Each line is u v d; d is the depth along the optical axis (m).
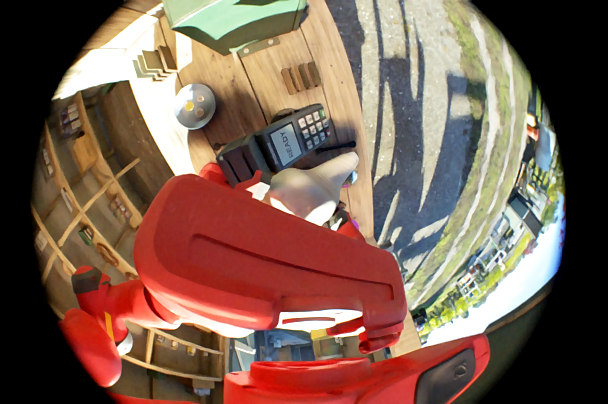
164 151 0.393
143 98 0.279
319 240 0.110
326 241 0.113
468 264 4.516
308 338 6.264
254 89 0.343
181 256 0.057
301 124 0.306
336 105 0.386
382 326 0.088
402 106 1.156
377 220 1.954
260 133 0.269
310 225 0.115
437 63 0.835
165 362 0.796
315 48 0.290
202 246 0.069
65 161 0.359
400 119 1.231
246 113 0.377
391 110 1.182
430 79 0.961
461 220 2.314
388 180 1.618
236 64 0.295
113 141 0.942
